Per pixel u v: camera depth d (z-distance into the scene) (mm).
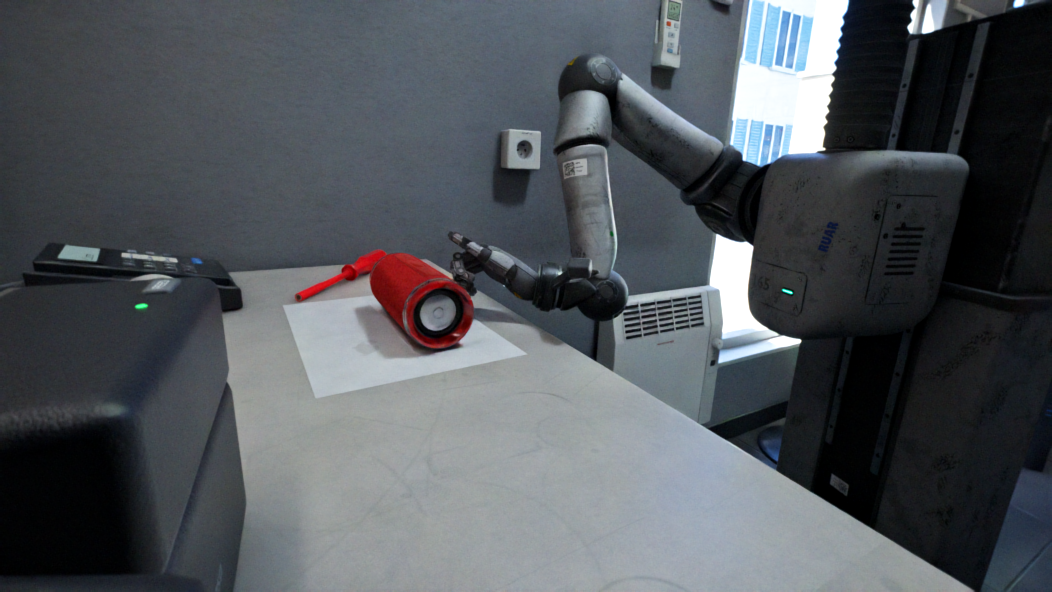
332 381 426
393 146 913
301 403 386
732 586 230
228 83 764
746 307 3414
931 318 569
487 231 1054
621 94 630
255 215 825
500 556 243
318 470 304
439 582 226
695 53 1235
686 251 1391
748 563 244
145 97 718
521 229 1097
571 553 246
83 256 588
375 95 876
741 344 1770
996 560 1210
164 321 164
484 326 585
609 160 1176
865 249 492
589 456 330
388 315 613
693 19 1206
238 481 239
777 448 1627
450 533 257
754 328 1833
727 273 4545
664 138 648
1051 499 1452
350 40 836
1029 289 513
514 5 967
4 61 638
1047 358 528
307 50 807
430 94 925
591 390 428
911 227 491
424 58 904
